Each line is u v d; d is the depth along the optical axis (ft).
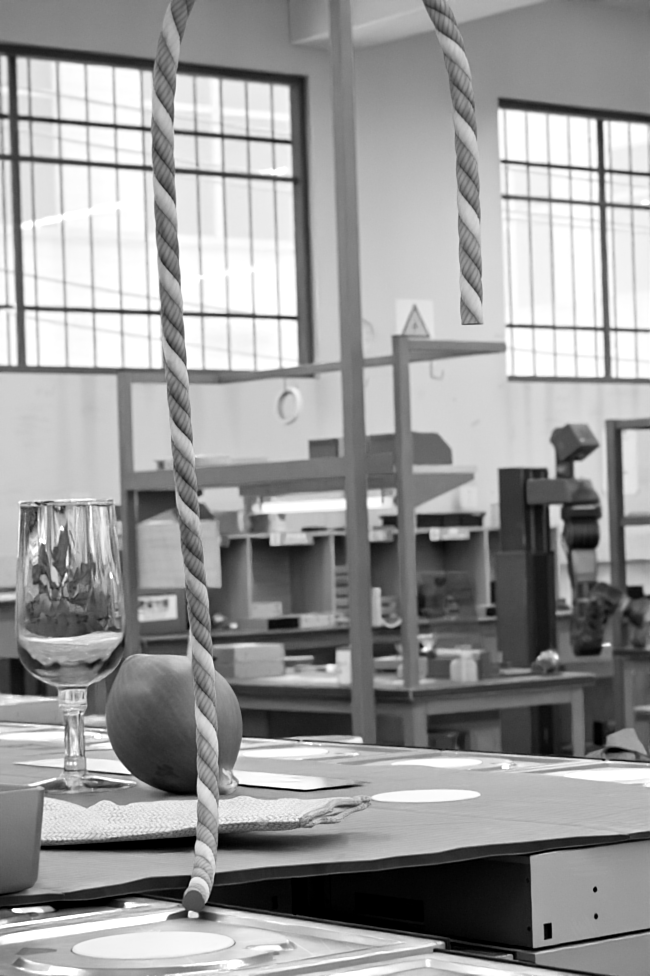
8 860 3.290
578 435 26.703
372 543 33.888
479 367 35.581
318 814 3.692
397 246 34.687
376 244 34.456
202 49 32.704
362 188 34.321
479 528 34.064
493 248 35.789
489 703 20.471
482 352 20.560
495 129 35.856
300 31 33.406
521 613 26.815
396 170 34.702
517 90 36.134
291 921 3.119
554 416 36.463
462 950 3.726
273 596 32.962
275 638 29.926
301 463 20.851
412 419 34.796
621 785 4.451
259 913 3.194
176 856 3.664
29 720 14.848
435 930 3.851
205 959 2.851
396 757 5.411
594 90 37.088
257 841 3.826
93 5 31.673
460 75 3.246
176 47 3.250
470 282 3.248
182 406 3.347
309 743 5.844
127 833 3.733
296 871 3.484
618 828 3.826
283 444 33.401
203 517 31.587
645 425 27.840
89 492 31.498
